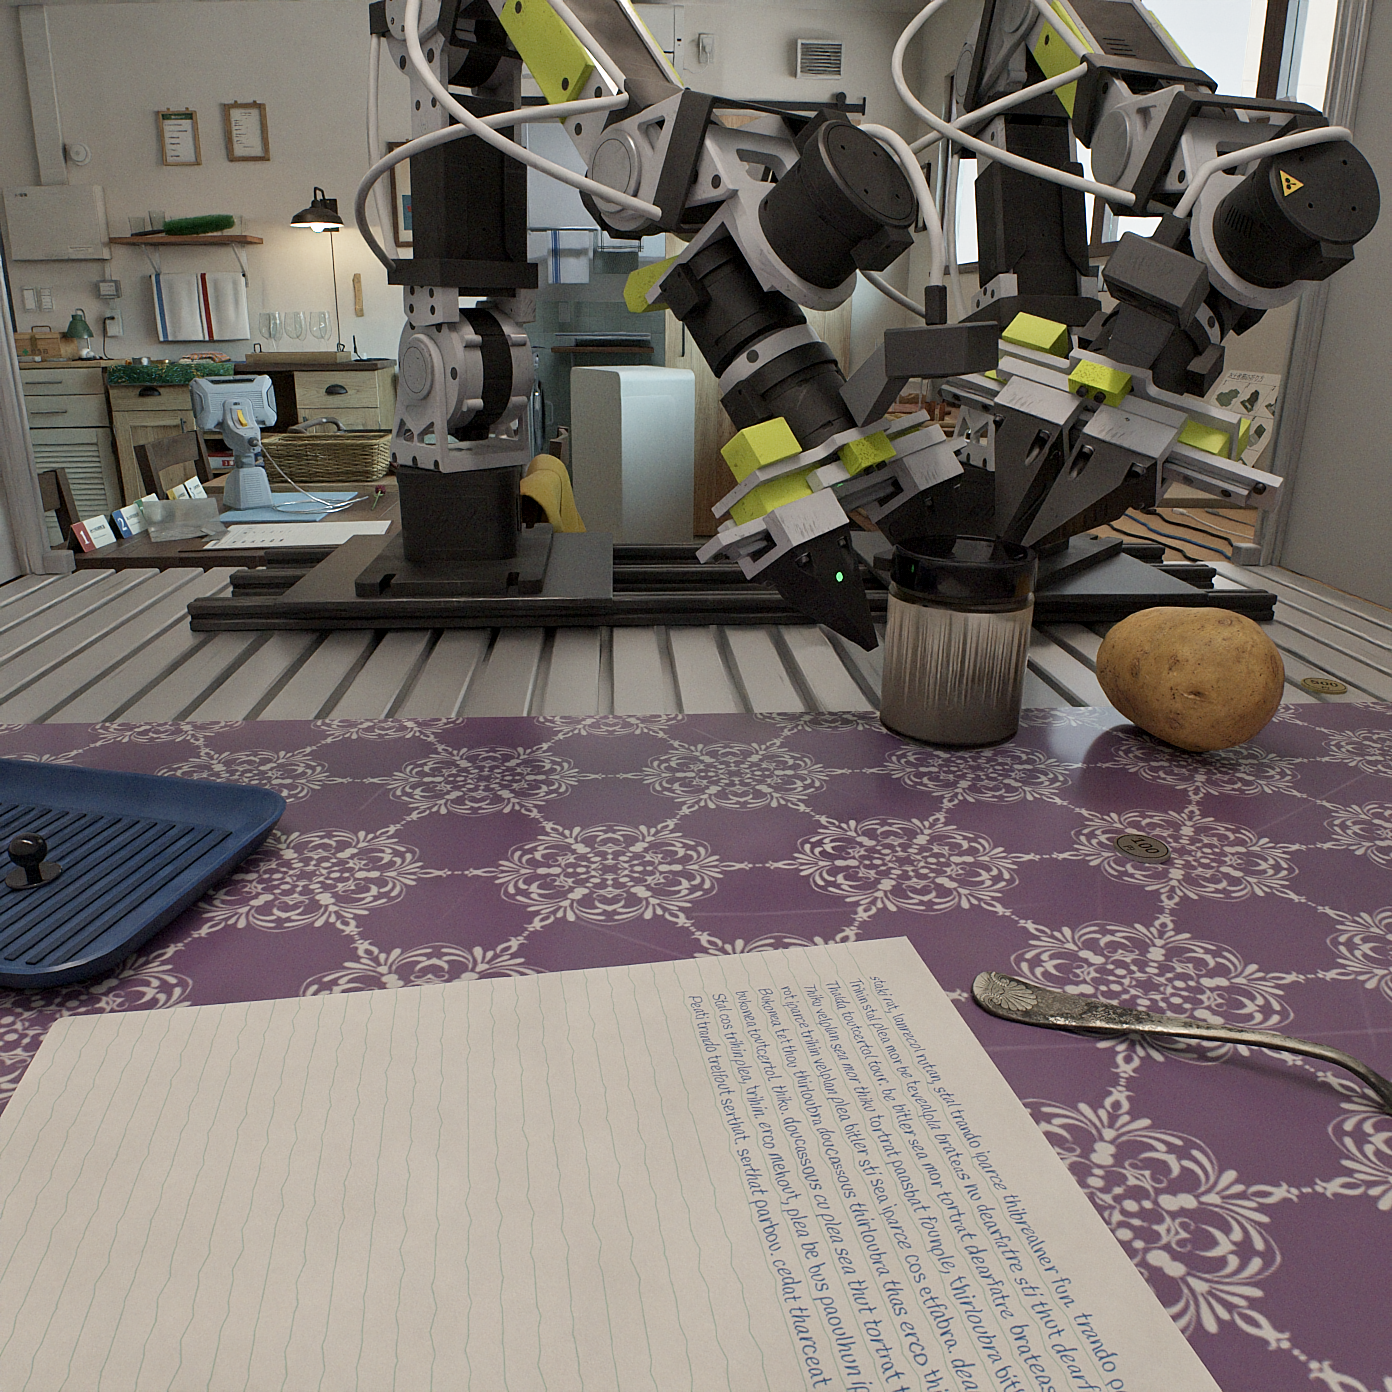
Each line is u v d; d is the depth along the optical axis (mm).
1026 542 540
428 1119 278
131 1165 259
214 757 507
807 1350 215
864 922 374
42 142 4650
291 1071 295
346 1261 234
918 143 624
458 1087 290
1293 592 857
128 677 626
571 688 615
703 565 830
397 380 5161
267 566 876
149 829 428
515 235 713
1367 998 330
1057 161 747
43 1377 203
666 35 4535
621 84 525
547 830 439
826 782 487
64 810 443
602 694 641
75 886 384
